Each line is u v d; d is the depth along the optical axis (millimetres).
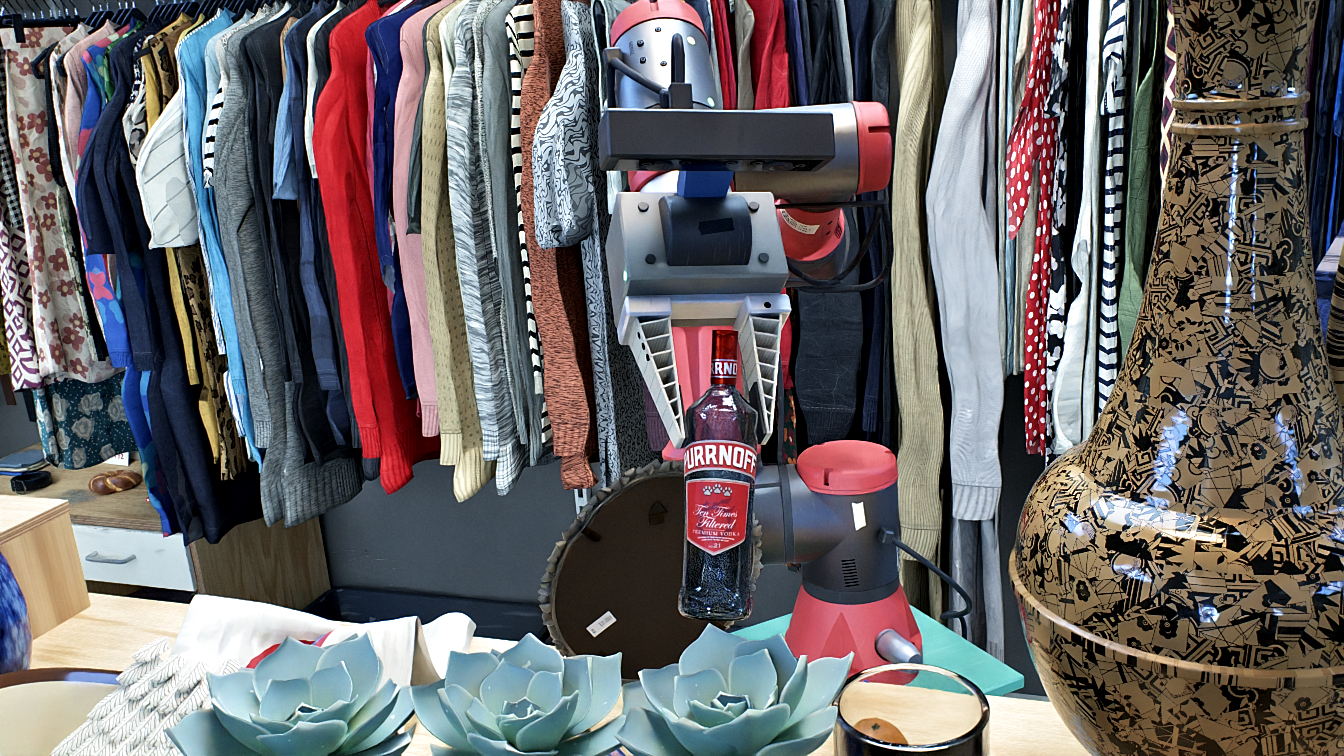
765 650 580
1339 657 585
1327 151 1525
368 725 569
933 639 1128
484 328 1902
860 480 1008
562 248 1948
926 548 1753
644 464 2183
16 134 2179
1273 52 581
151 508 2648
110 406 2570
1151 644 610
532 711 577
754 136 617
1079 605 639
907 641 1025
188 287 2126
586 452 1983
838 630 1047
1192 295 619
